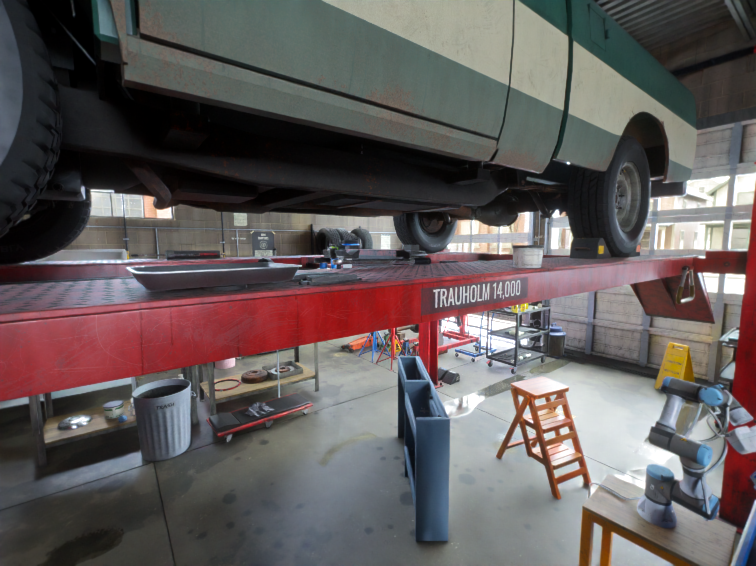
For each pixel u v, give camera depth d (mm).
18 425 3696
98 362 517
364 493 2654
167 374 5144
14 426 3676
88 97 991
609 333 5722
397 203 1750
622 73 1798
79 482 2796
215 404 3785
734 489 2309
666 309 3207
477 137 1242
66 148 1008
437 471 2173
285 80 828
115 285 777
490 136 1272
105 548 2183
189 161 1123
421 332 4575
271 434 3491
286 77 818
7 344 459
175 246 6081
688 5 4144
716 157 4583
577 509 2481
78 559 2107
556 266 1353
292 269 730
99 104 1006
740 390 2254
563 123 1523
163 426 3047
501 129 1289
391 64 950
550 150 1506
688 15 4353
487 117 1218
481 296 1048
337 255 1958
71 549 2177
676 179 2511
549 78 1386
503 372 5147
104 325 517
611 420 3729
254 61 762
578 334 6107
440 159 1853
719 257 2312
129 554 2139
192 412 3669
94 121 1003
